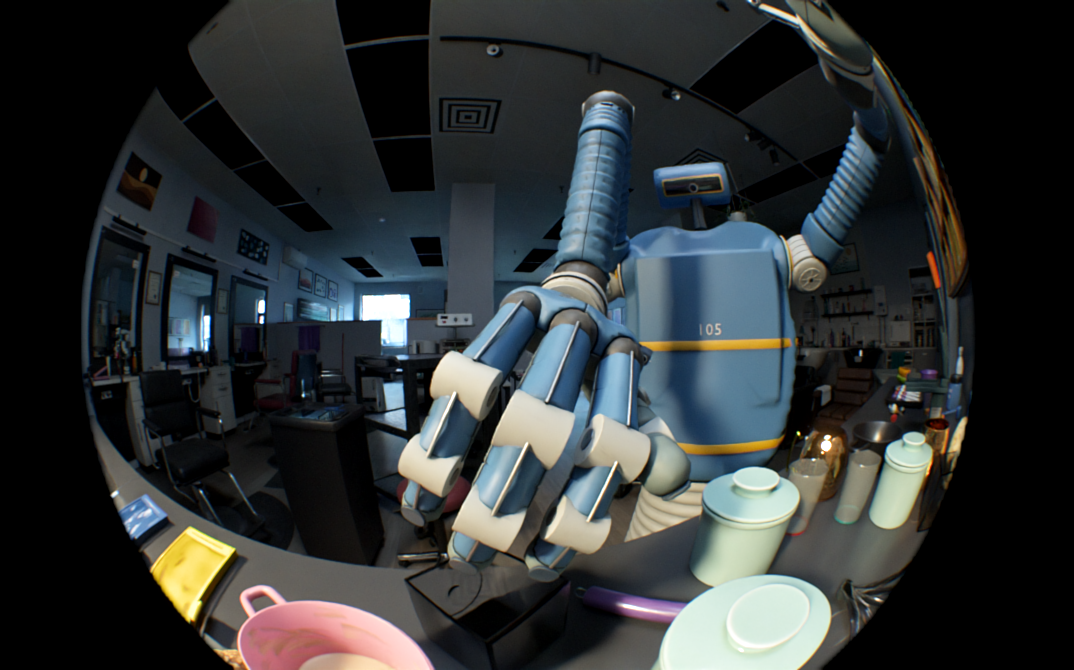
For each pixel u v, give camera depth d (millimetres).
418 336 3229
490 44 1319
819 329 3539
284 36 665
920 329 1267
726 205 3557
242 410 2955
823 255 449
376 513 1305
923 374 335
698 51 1146
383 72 1403
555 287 336
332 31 849
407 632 143
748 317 556
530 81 1722
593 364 195
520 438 122
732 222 626
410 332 3210
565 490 132
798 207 3029
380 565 1132
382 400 4676
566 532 115
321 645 83
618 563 248
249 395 3200
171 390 882
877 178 1381
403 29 1045
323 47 957
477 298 3381
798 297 3991
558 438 121
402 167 2820
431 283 9465
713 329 598
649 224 4720
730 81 1325
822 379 3181
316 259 5772
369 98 1645
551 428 123
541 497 2059
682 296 640
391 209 3898
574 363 162
